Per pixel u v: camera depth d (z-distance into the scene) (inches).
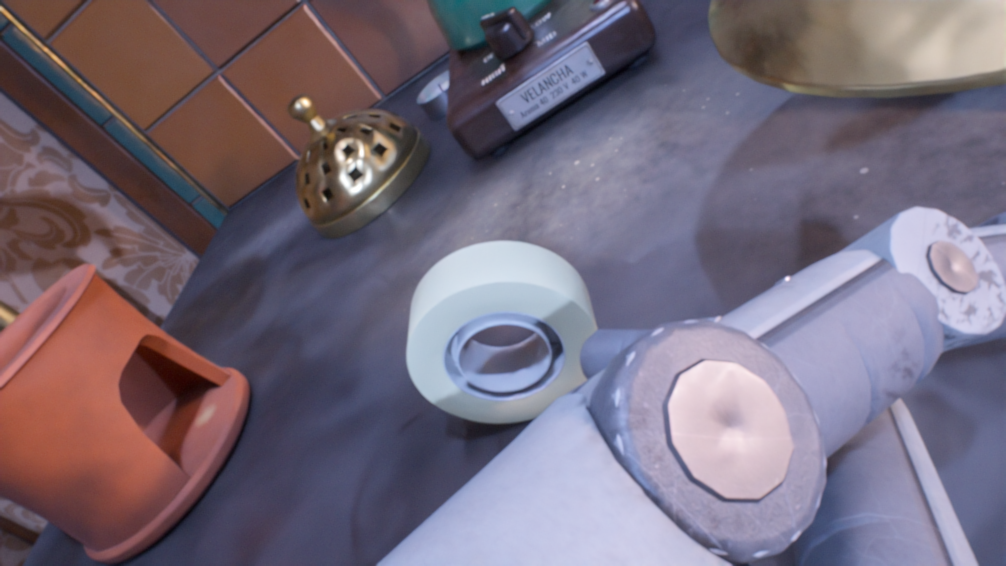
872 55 4.05
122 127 23.57
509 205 12.01
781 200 7.95
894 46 3.95
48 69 22.16
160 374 13.72
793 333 2.54
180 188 25.22
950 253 2.96
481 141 13.07
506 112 12.66
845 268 2.86
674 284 8.07
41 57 21.89
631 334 5.44
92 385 10.35
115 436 10.58
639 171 10.23
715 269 7.83
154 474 10.97
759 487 2.07
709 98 10.46
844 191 7.45
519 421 7.91
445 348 7.11
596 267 9.23
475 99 12.72
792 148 8.47
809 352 2.48
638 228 9.26
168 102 22.32
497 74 12.81
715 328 2.32
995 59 3.49
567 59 12.08
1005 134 6.66
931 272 2.89
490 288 6.63
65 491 10.46
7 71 21.98
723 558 2.00
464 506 2.01
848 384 2.48
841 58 4.22
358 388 10.82
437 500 7.98
